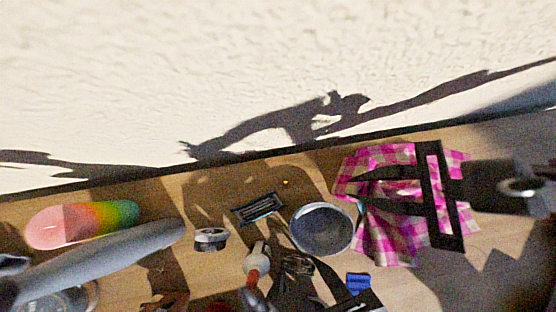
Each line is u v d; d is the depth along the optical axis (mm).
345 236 283
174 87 126
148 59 99
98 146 203
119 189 333
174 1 73
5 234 307
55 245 216
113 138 190
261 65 120
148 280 289
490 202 112
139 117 158
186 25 84
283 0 81
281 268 279
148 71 108
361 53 127
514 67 196
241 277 292
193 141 244
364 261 301
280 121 229
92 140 185
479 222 322
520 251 308
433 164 351
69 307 243
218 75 122
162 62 103
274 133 275
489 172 116
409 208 202
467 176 124
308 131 298
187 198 329
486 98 296
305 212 313
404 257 287
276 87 150
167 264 296
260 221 318
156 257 299
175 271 293
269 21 90
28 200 325
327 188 338
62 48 84
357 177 255
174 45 93
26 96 110
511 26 127
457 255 305
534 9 115
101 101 127
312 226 310
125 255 196
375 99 214
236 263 298
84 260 169
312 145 421
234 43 99
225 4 78
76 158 228
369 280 290
